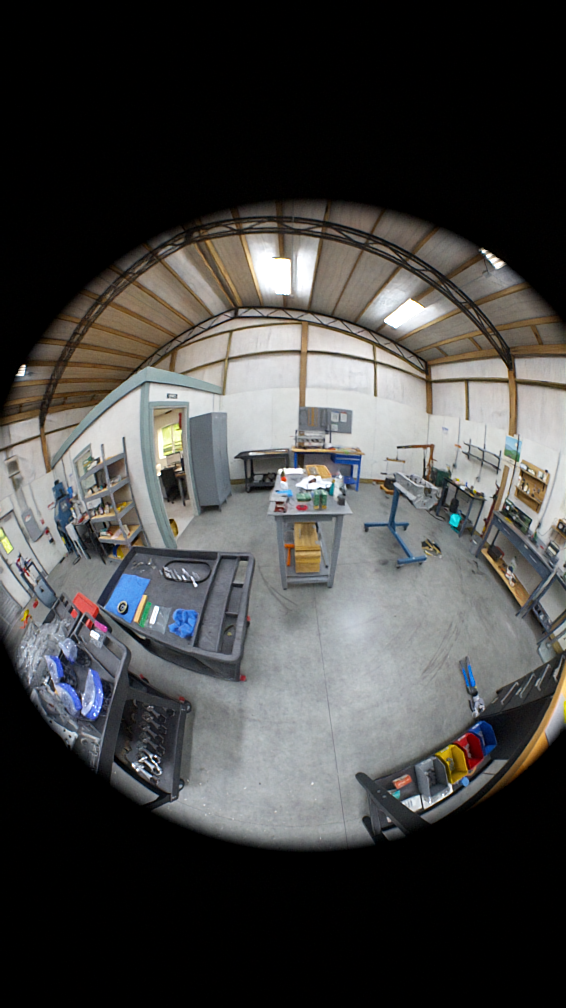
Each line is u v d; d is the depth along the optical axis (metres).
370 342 2.531
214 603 0.733
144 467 1.426
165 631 0.549
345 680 0.991
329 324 2.270
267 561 2.180
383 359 2.877
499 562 1.660
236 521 2.927
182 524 2.796
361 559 2.241
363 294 0.952
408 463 4.413
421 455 4.280
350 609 1.624
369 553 2.337
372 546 2.462
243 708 0.707
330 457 4.129
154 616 0.571
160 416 3.022
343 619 1.529
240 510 3.250
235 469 4.236
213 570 0.877
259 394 3.313
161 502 1.846
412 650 1.131
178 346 1.898
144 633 0.440
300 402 3.523
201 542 2.408
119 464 1.297
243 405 3.411
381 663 1.087
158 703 0.298
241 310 1.683
